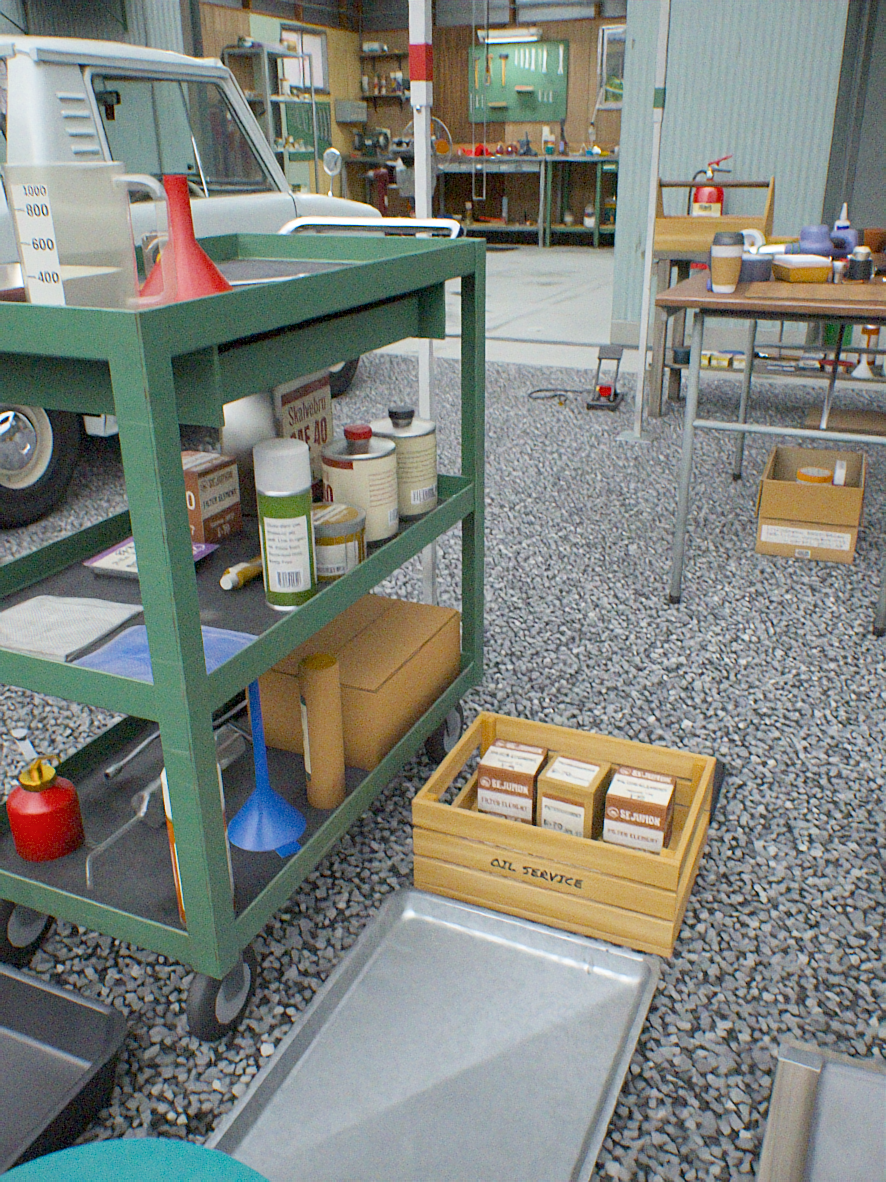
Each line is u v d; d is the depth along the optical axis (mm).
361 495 1415
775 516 2630
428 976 1326
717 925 1415
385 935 1388
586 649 2206
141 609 1261
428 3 1779
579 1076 1181
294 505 1202
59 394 1060
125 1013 1282
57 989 1203
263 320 1012
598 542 2788
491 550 2748
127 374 871
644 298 3564
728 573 2574
